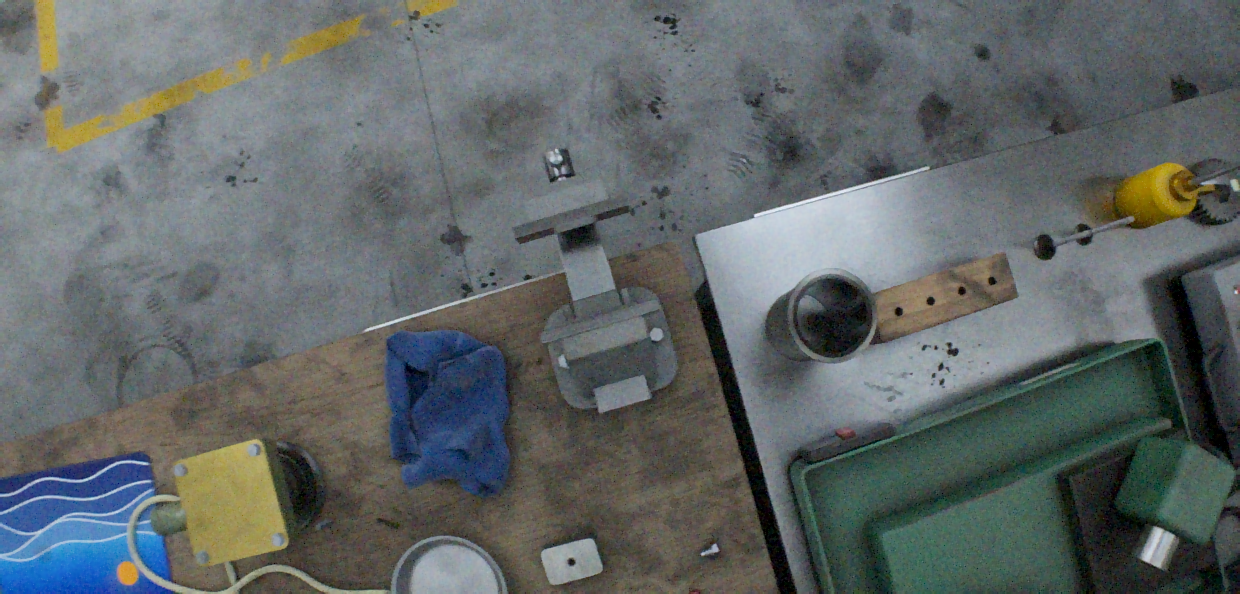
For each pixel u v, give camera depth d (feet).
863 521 2.694
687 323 2.888
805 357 2.583
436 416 2.754
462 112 6.054
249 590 2.773
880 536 2.495
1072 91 6.059
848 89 6.058
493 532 2.802
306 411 2.857
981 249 2.914
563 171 2.730
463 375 2.703
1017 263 2.907
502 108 6.054
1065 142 2.967
